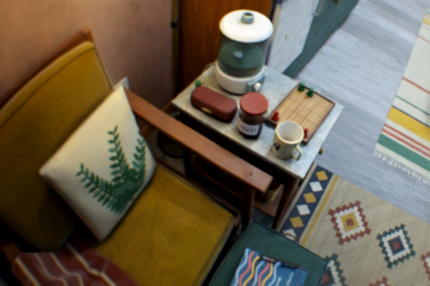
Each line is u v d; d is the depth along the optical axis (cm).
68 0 64.9
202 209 96.7
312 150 102.8
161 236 86.8
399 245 154.8
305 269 97.6
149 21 109.7
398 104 221.4
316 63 223.0
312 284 95.3
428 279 146.4
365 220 158.7
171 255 84.1
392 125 206.6
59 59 60.9
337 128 191.7
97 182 69.9
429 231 164.8
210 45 130.7
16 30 50.4
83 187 65.9
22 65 57.9
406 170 187.4
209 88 100.0
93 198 69.7
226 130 98.1
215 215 96.6
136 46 110.1
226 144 105.3
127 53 106.7
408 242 157.3
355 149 185.9
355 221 156.8
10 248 50.5
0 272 56.3
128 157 80.1
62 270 63.7
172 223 90.2
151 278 77.5
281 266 94.2
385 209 166.1
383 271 143.6
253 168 92.5
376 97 219.5
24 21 52.0
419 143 204.1
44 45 63.8
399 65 252.9
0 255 62.1
